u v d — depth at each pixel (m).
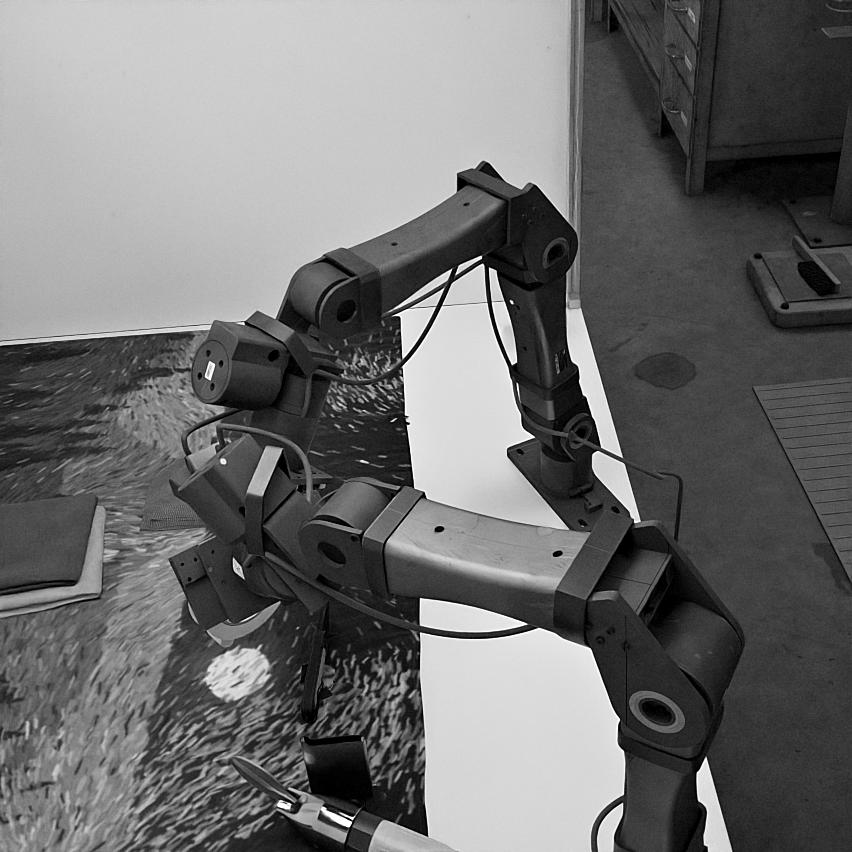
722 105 3.699
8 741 1.206
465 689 1.225
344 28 1.545
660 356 3.170
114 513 1.481
